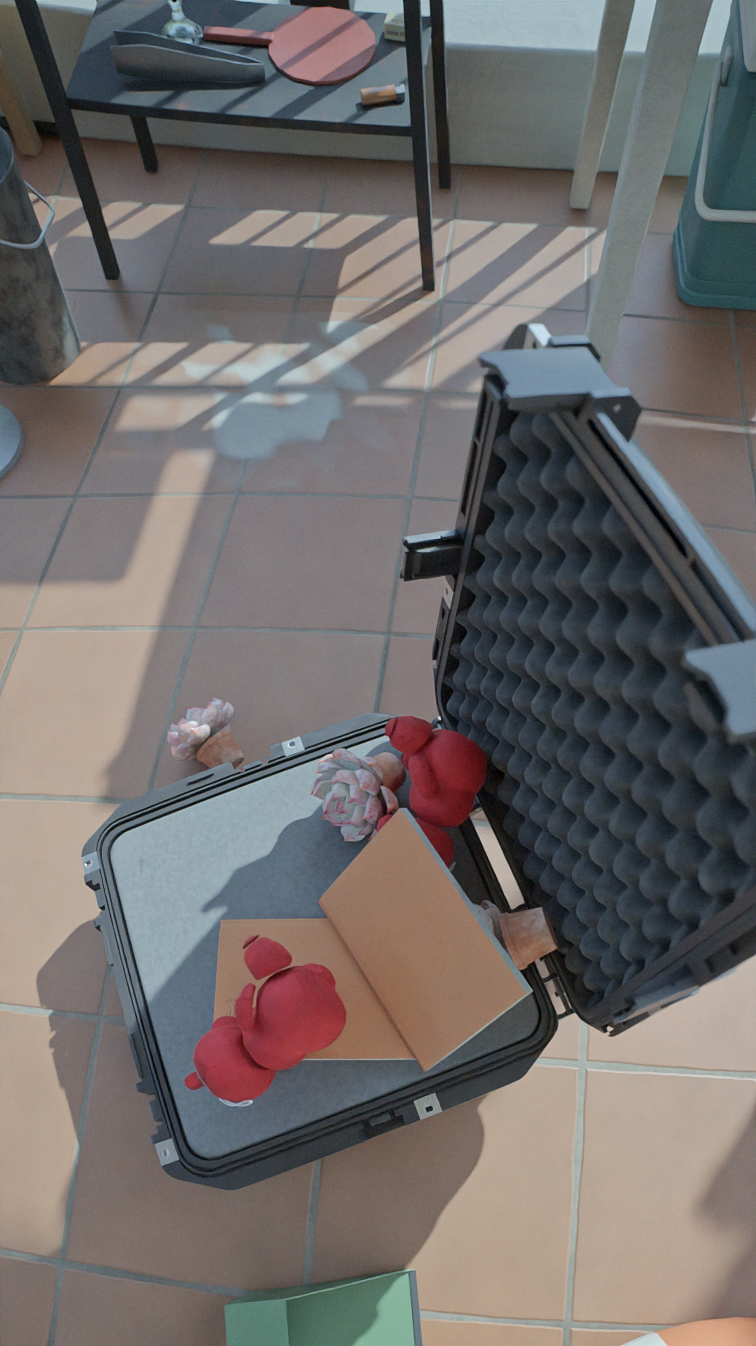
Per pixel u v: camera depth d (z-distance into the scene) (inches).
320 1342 29.09
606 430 14.55
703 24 27.98
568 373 14.83
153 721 37.63
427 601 39.92
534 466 18.47
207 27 43.85
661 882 19.95
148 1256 30.05
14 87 51.33
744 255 45.56
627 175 31.94
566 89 49.98
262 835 30.67
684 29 28.09
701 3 27.54
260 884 30.04
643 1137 31.72
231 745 35.19
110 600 40.15
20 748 37.24
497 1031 28.40
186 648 39.02
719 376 46.60
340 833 30.70
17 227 39.23
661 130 30.54
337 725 32.20
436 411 44.97
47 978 33.57
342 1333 29.23
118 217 51.95
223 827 30.78
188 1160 26.85
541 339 15.46
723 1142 31.64
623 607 17.92
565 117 51.27
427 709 37.80
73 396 45.79
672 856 18.39
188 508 42.30
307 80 42.71
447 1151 31.53
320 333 47.64
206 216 52.05
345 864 30.30
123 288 49.38
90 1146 31.36
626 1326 29.41
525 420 17.84
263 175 53.68
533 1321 29.49
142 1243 30.20
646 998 18.74
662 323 48.32
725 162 41.42
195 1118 27.34
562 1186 31.12
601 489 16.54
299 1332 29.19
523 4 50.04
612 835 22.26
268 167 54.00
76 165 44.08
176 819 30.89
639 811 20.44
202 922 29.56
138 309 48.63
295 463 43.42
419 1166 31.34
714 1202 30.89
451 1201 30.93
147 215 52.05
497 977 24.57
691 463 43.78
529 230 51.66
